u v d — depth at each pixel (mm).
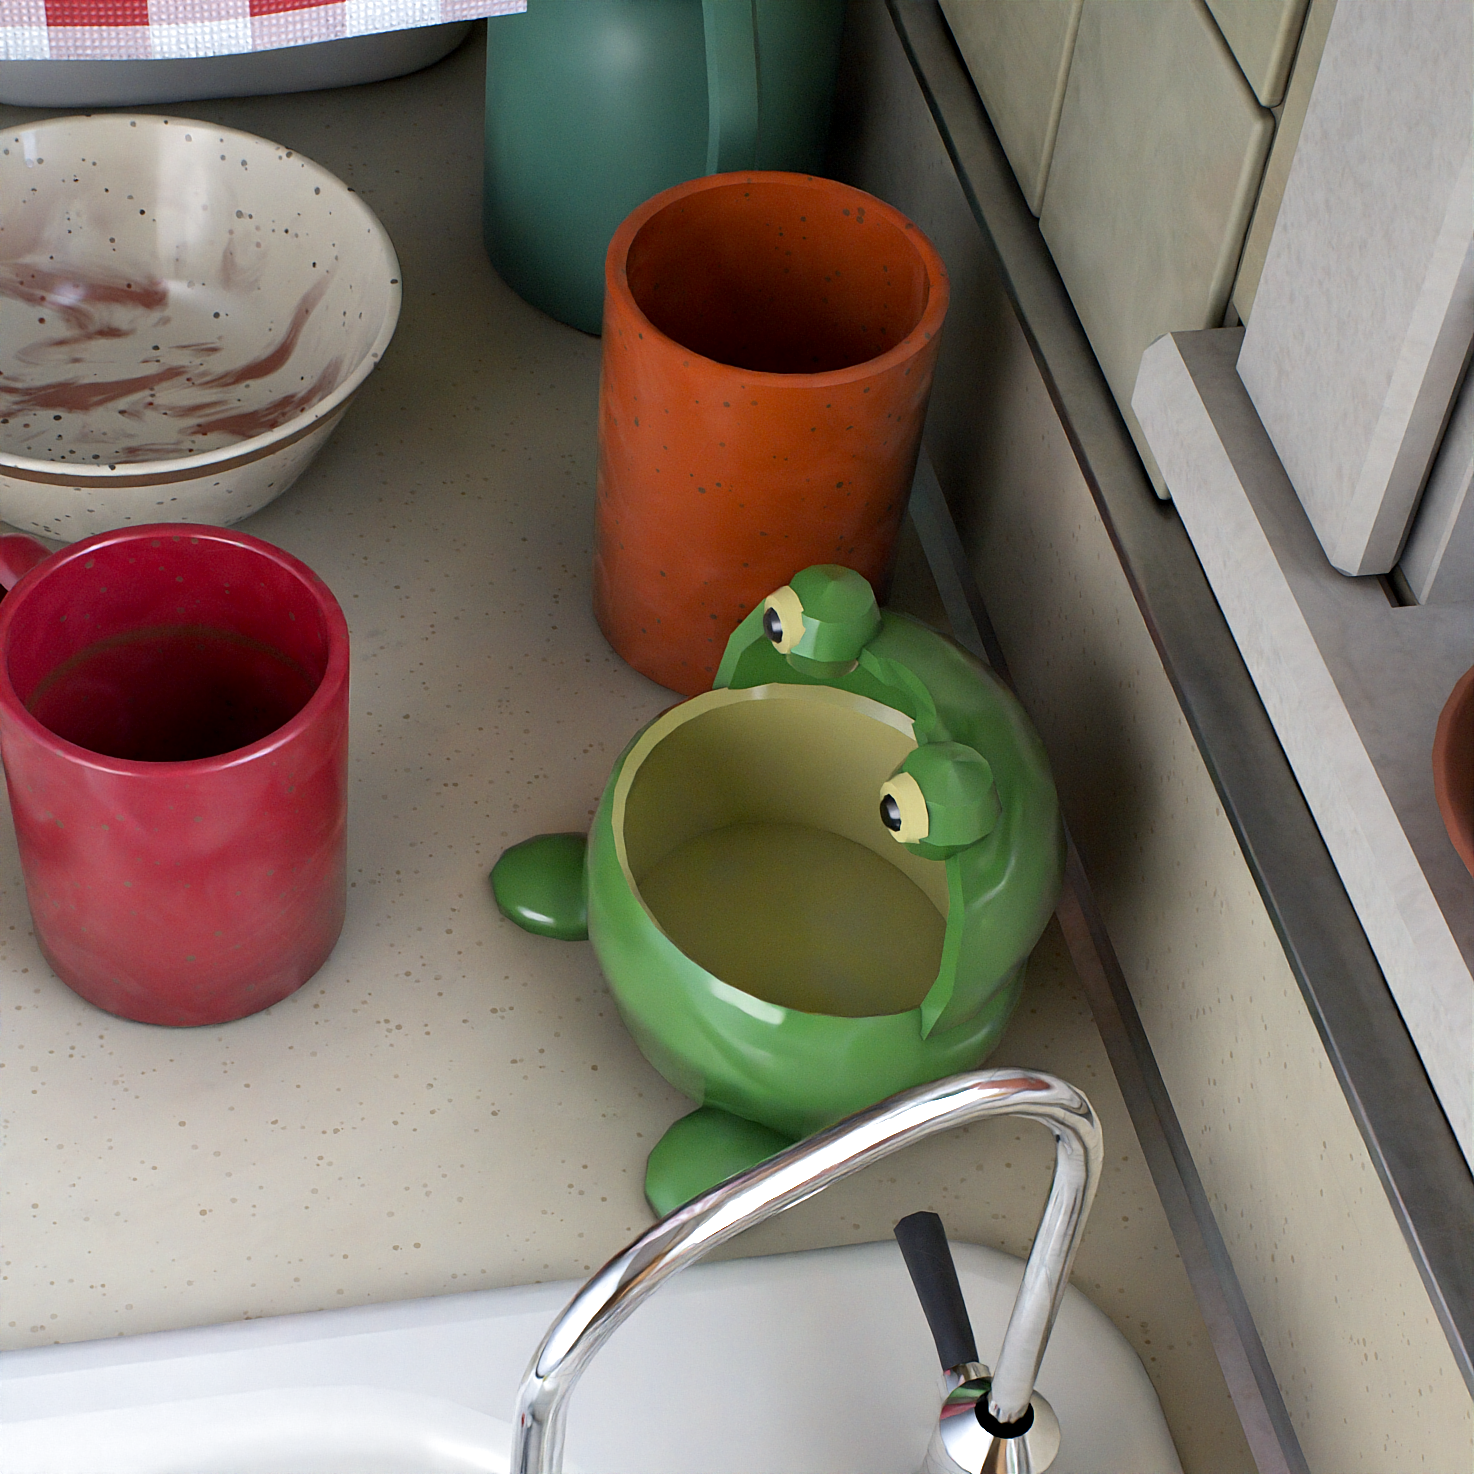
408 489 858
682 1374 663
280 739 663
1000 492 804
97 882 688
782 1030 676
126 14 530
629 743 727
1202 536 638
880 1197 711
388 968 746
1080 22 733
